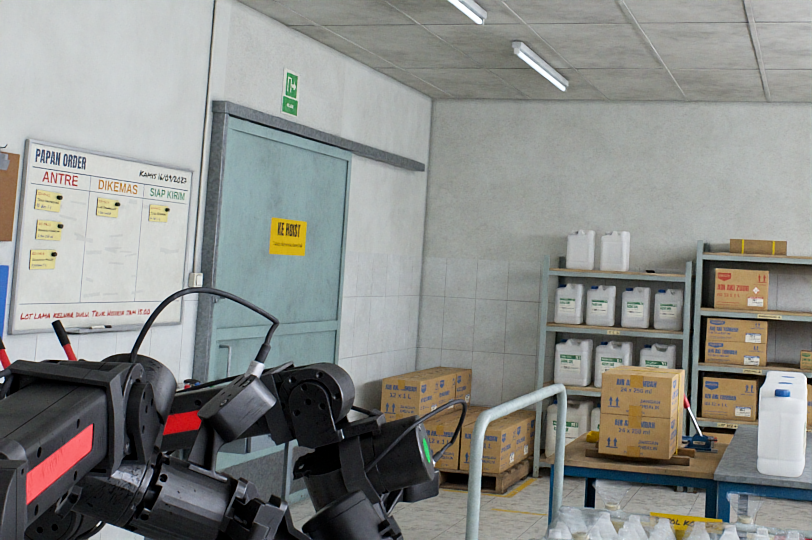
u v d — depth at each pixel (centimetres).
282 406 95.8
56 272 420.1
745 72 667.9
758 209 765.5
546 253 799.3
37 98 409.1
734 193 770.7
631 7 521.3
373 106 722.7
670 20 543.5
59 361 70.3
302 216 614.7
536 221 803.6
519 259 803.7
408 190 789.7
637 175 788.8
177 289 501.6
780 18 527.8
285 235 595.3
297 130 600.7
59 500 72.2
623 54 632.6
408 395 694.2
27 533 93.4
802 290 752.6
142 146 474.5
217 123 528.5
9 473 46.3
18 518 47.2
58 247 420.9
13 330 397.1
